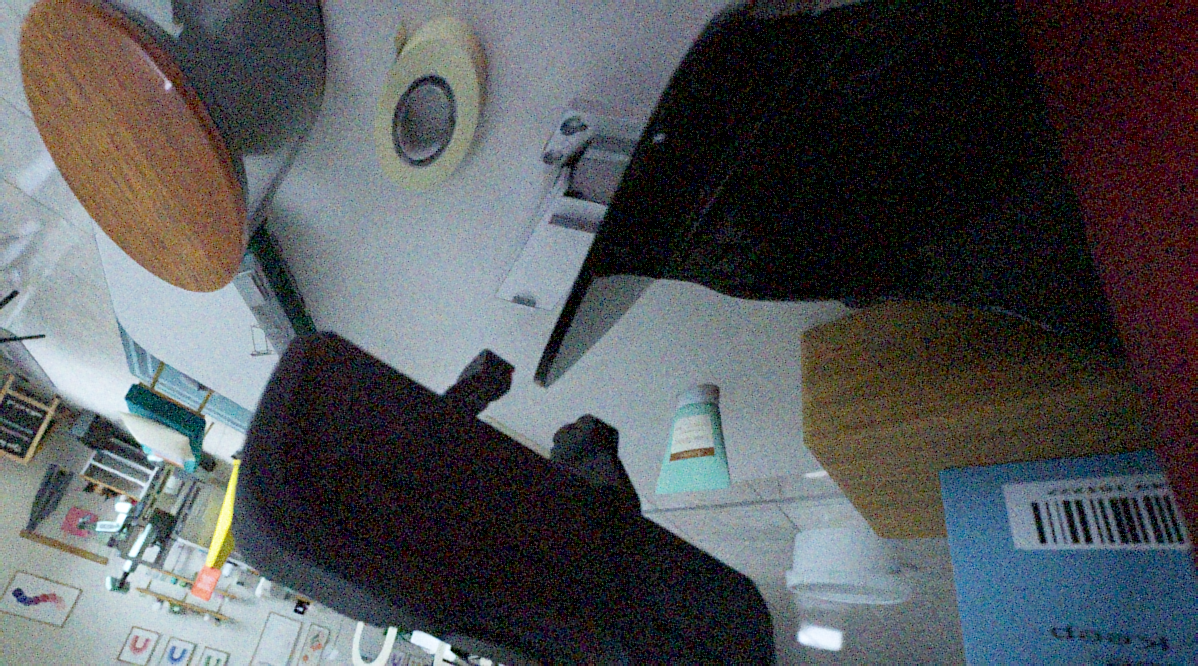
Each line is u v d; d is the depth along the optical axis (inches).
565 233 7.39
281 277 10.81
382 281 10.81
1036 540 5.83
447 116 7.00
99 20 4.09
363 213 9.20
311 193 9.19
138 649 148.68
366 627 197.86
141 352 74.24
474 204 8.18
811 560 51.71
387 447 3.55
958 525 6.46
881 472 7.37
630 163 3.56
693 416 10.08
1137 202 2.41
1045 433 5.71
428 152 7.21
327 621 187.96
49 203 46.25
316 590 3.56
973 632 5.95
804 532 53.91
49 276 61.07
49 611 137.10
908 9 4.38
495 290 9.86
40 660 134.78
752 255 6.37
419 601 2.70
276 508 2.70
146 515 113.12
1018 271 4.84
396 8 6.01
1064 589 5.50
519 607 3.03
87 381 101.44
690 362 9.82
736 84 3.97
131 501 146.56
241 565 154.97
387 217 9.09
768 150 5.64
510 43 5.93
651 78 5.77
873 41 4.61
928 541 47.32
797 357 8.78
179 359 19.42
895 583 45.71
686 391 10.51
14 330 86.60
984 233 4.85
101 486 139.32
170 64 4.34
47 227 50.39
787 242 6.03
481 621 3.25
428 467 3.62
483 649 3.91
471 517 3.59
